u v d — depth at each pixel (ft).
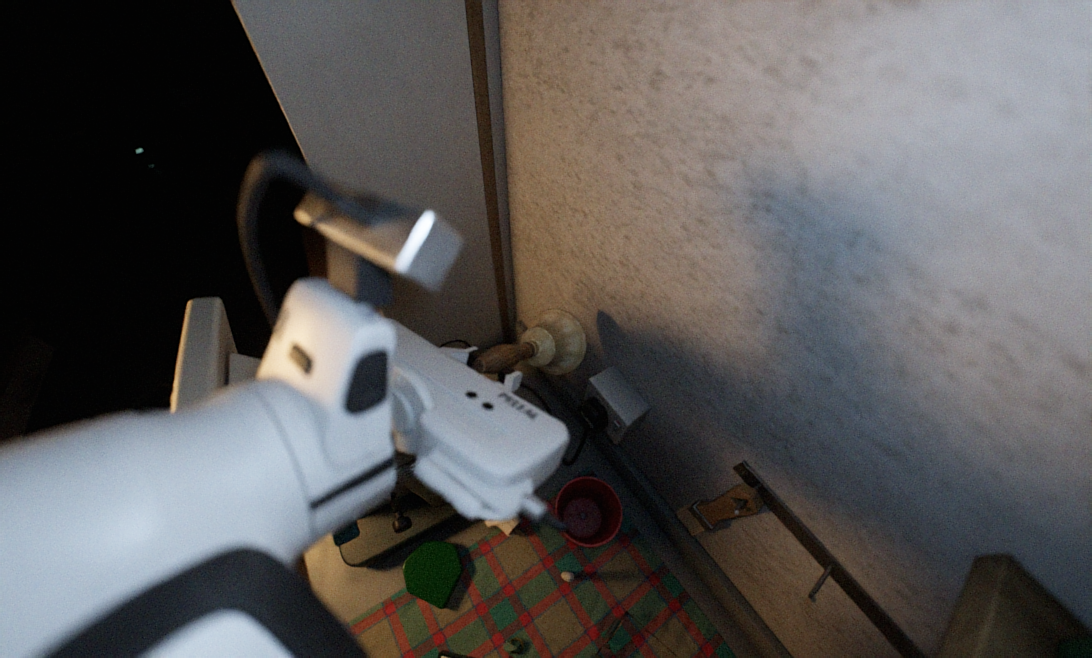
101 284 6.641
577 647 1.480
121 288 6.581
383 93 1.107
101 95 9.767
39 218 8.450
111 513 0.250
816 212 0.597
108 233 7.933
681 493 1.571
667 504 1.744
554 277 1.740
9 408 2.585
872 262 0.545
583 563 1.733
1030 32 0.283
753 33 0.538
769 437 0.945
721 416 1.099
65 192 6.646
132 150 10.909
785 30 0.495
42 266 6.993
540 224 1.616
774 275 0.735
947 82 0.364
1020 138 0.328
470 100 1.311
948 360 0.492
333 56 0.943
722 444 1.153
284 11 0.798
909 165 0.441
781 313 0.758
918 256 0.479
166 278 6.834
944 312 0.475
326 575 1.607
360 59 0.993
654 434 1.556
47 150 6.130
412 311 1.927
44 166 6.113
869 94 0.444
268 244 7.673
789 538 1.028
